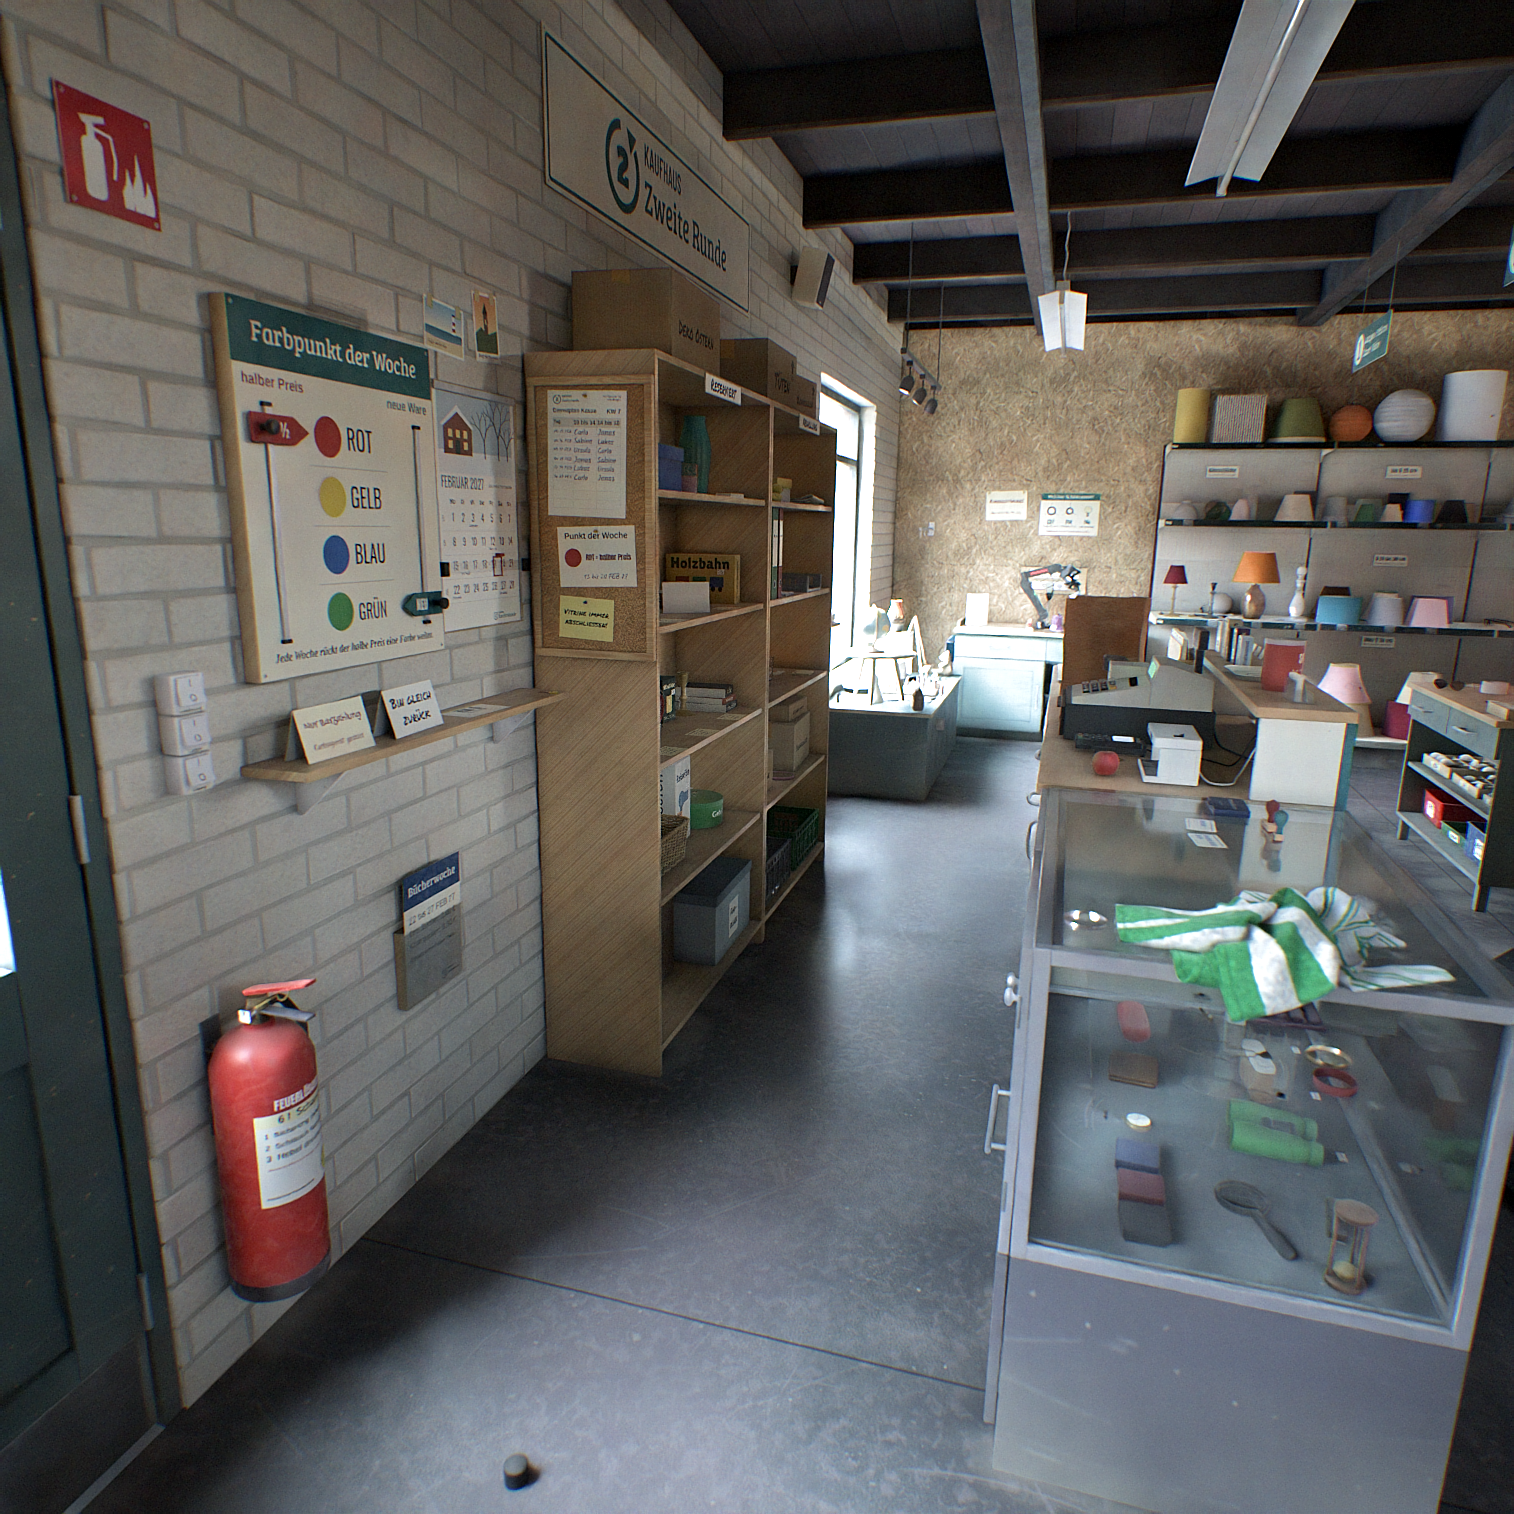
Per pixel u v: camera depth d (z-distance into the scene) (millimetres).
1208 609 7305
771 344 3383
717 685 3506
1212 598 6881
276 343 1696
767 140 4188
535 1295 2013
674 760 2764
